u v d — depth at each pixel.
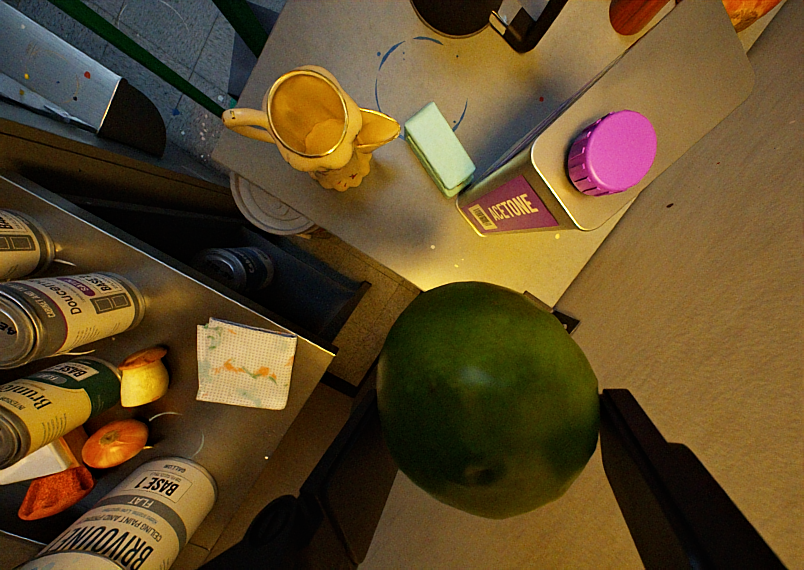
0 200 0.359
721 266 0.193
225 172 1.062
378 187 0.280
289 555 0.051
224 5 0.313
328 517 0.061
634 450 0.050
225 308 0.414
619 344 0.229
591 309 0.278
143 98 0.610
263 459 0.479
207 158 1.046
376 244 0.293
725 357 0.163
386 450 0.086
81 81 0.549
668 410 0.173
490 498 0.053
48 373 0.362
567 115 0.119
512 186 0.155
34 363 0.410
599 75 0.142
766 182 0.198
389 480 0.084
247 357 0.422
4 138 0.393
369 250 0.294
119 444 0.393
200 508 0.445
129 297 0.382
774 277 0.164
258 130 0.204
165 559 0.379
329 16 0.244
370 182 0.279
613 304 0.257
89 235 0.377
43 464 0.412
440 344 0.057
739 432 0.141
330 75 0.183
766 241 0.177
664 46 0.116
